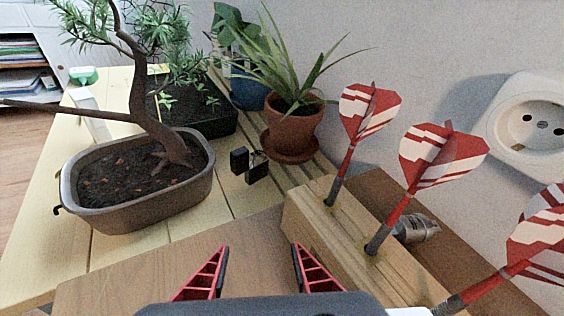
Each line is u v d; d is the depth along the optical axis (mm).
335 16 353
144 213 264
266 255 213
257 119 503
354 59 339
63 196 240
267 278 197
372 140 344
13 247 251
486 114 179
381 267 156
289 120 343
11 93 1538
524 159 165
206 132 408
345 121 148
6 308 213
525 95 157
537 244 84
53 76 1850
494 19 195
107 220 245
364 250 169
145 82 235
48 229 270
